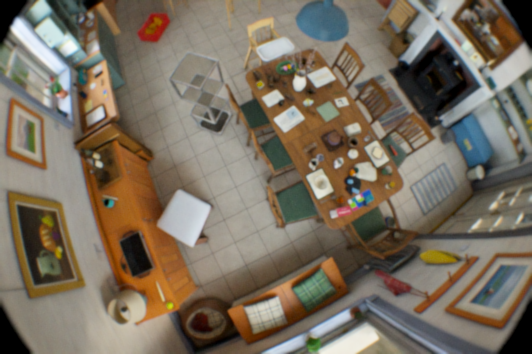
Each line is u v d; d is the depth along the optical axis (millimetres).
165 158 3178
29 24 1459
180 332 2459
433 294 1385
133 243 2026
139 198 2354
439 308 1210
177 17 3861
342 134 2454
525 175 1949
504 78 1884
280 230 2956
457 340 812
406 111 3373
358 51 3654
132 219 2119
